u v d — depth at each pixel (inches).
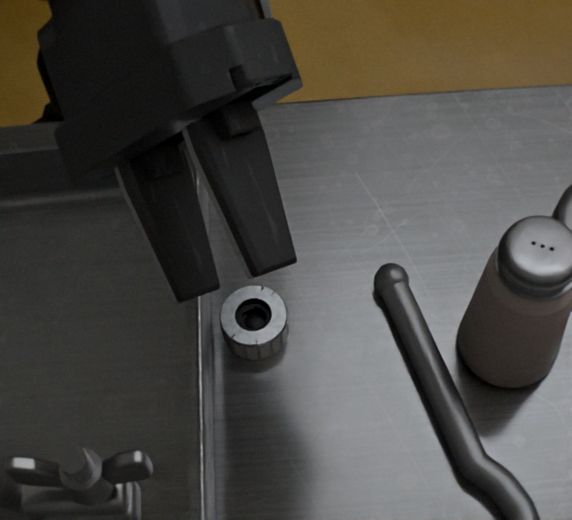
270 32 13.03
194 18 13.10
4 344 21.33
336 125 24.00
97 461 9.89
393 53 71.19
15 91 71.33
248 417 20.33
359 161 23.42
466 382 20.46
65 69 14.70
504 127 23.72
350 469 19.65
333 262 22.07
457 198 22.76
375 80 69.98
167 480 19.61
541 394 20.22
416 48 71.34
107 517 10.78
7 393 20.73
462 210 22.59
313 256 22.18
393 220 22.55
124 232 22.62
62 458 9.57
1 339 21.39
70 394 20.65
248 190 13.68
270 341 20.30
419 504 19.21
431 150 23.48
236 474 19.72
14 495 10.26
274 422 20.24
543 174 22.98
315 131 23.94
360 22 72.90
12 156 21.77
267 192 13.90
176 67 12.63
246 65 12.45
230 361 20.99
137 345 21.16
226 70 12.58
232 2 13.63
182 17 12.97
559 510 18.97
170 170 15.00
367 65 70.73
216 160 13.42
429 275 21.78
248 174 13.74
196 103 12.61
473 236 22.22
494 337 18.73
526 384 20.02
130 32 13.29
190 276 15.11
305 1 74.28
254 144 13.94
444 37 71.76
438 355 20.11
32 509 10.32
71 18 14.15
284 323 20.45
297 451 19.90
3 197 23.14
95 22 13.83
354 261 22.06
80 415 20.40
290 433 20.10
